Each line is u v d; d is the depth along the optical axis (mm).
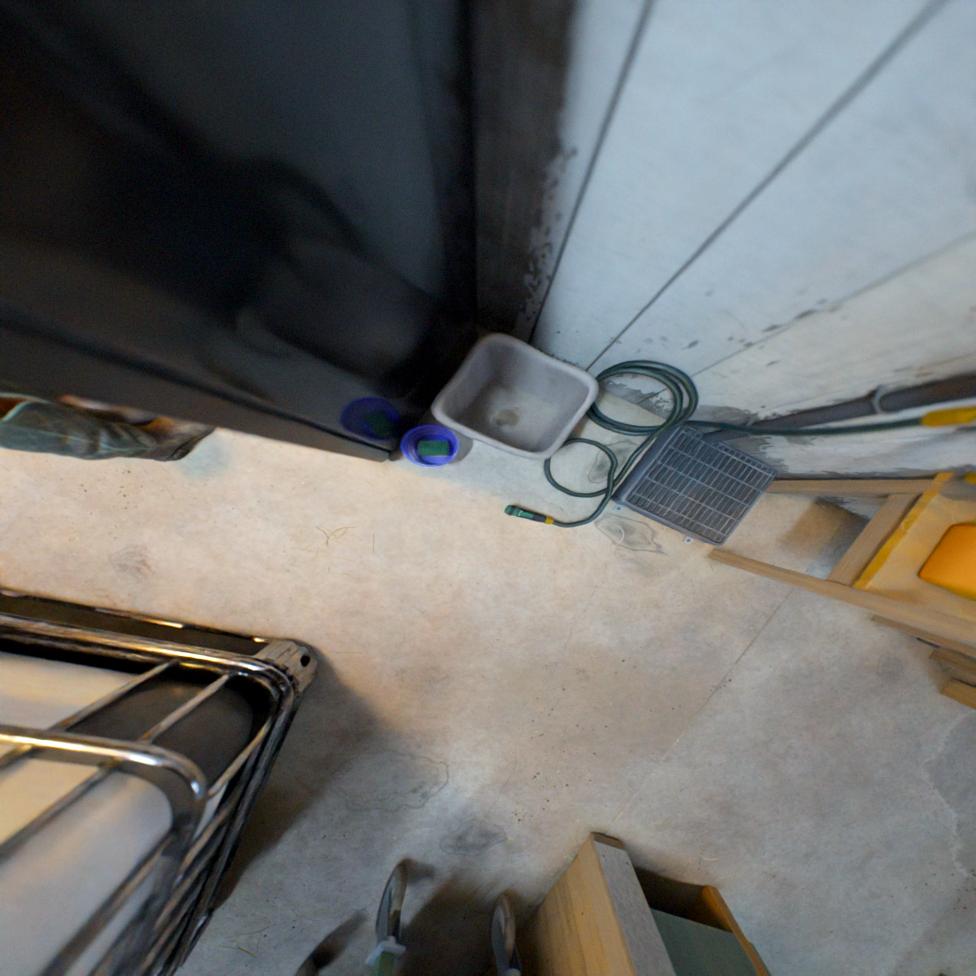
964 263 265
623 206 338
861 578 525
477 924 840
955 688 916
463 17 207
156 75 123
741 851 903
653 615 836
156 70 122
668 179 297
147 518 709
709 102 239
